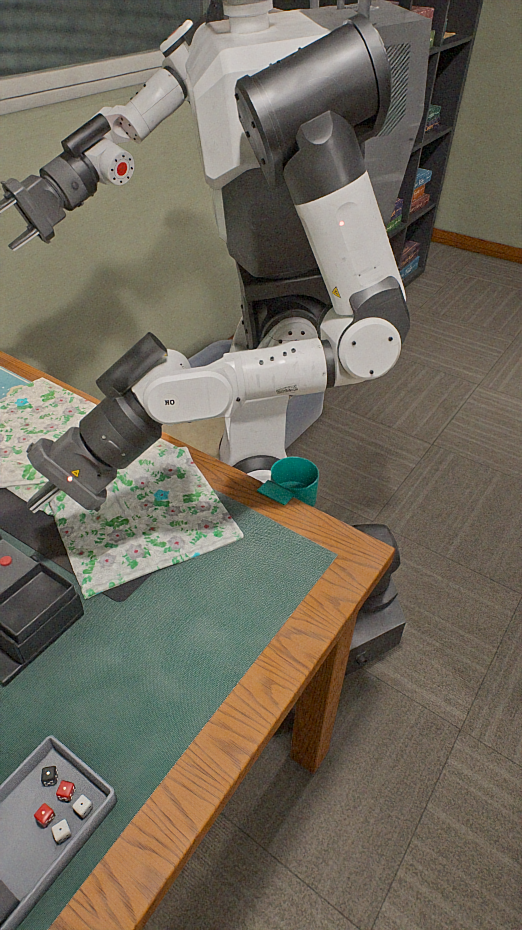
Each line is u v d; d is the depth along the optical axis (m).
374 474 2.231
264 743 0.778
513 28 3.047
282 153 0.671
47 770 0.715
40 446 0.800
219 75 0.738
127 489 1.077
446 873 1.313
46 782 0.710
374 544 1.003
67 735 0.765
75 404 1.269
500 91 3.213
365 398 2.582
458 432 2.420
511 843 1.357
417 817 1.390
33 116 1.623
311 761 1.415
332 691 1.211
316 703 1.245
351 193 0.687
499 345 2.915
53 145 1.679
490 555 1.956
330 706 1.261
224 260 2.518
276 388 0.794
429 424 2.456
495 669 1.662
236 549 0.989
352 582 0.946
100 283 2.011
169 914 1.253
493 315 3.132
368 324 0.738
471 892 1.290
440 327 3.036
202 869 1.310
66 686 0.812
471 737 1.525
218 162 0.801
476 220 3.618
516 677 1.646
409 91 0.798
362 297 0.737
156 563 0.956
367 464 2.271
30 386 1.309
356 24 0.631
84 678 0.821
